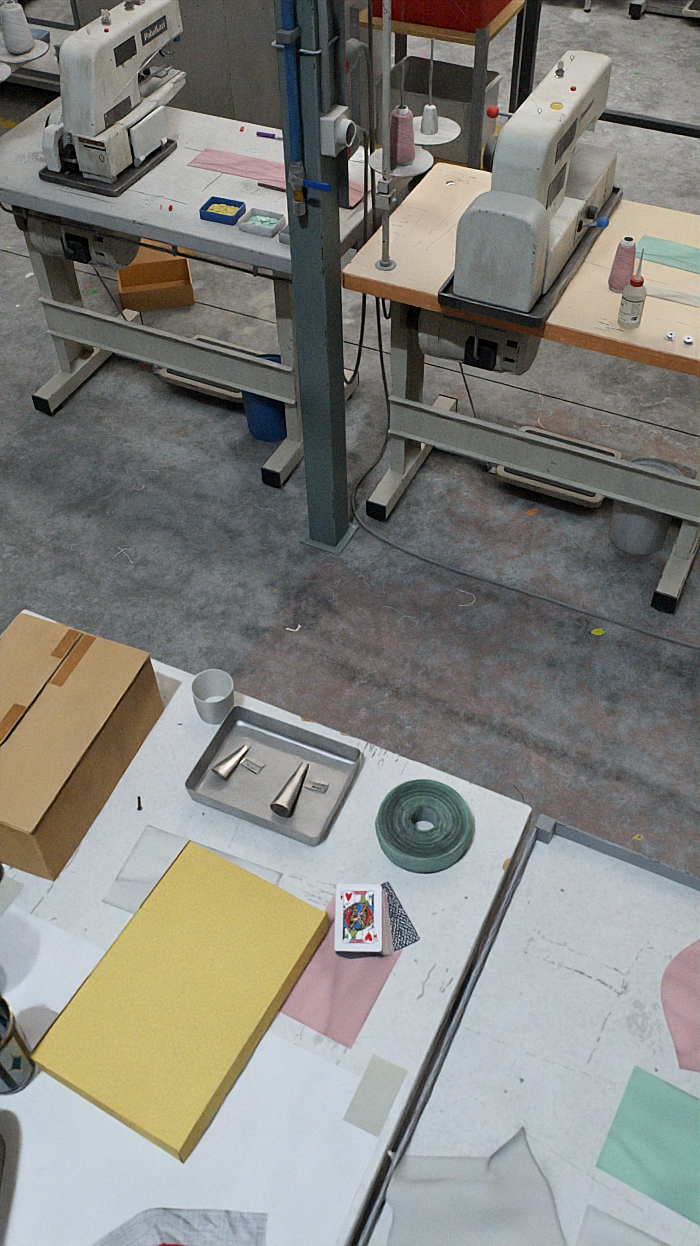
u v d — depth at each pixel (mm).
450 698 2543
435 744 2459
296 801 1469
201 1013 1234
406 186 2721
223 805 1440
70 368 3275
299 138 2041
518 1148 1152
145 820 1458
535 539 2881
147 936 1297
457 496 2998
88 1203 1152
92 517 2976
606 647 2633
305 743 1527
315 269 2264
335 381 2503
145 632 2698
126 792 1488
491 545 2870
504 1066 1212
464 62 4875
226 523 2948
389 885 1386
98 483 3067
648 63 4824
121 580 2817
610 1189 1128
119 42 2509
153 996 1248
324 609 2735
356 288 2377
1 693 1442
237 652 2649
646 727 2476
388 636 2672
